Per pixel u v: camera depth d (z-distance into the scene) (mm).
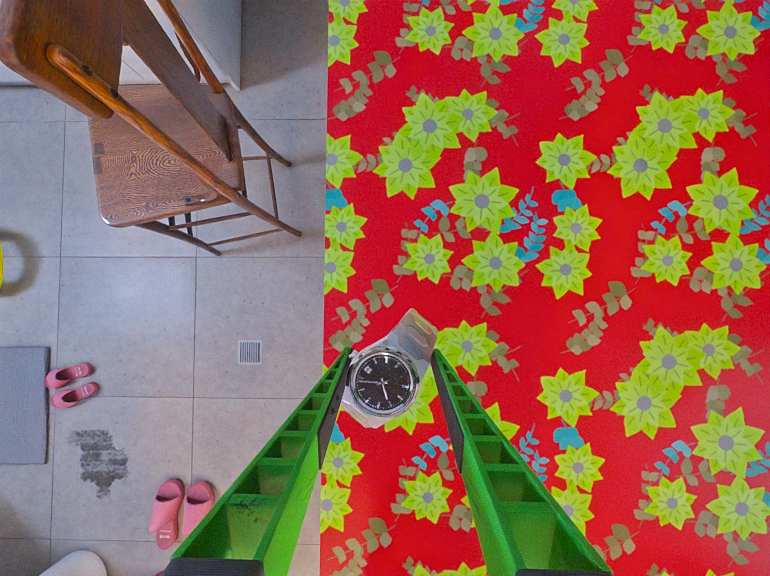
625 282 294
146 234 1158
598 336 293
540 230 298
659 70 300
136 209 680
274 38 1171
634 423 290
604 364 293
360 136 304
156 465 1130
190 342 1142
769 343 290
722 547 285
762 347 290
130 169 684
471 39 305
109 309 1152
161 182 687
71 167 1172
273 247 1146
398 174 302
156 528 1039
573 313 295
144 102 692
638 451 289
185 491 1125
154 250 1155
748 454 287
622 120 299
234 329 1140
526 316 295
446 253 299
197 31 913
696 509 287
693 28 301
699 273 293
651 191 297
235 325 1140
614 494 289
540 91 302
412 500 292
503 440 88
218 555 64
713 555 285
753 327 291
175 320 1145
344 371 137
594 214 297
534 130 301
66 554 1127
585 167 299
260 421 1127
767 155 295
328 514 294
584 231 297
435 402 295
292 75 1165
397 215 301
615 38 302
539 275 296
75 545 1128
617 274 295
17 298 1161
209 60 988
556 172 299
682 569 285
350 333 298
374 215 301
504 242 298
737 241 293
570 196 298
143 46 399
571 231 297
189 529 1040
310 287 1139
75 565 1064
